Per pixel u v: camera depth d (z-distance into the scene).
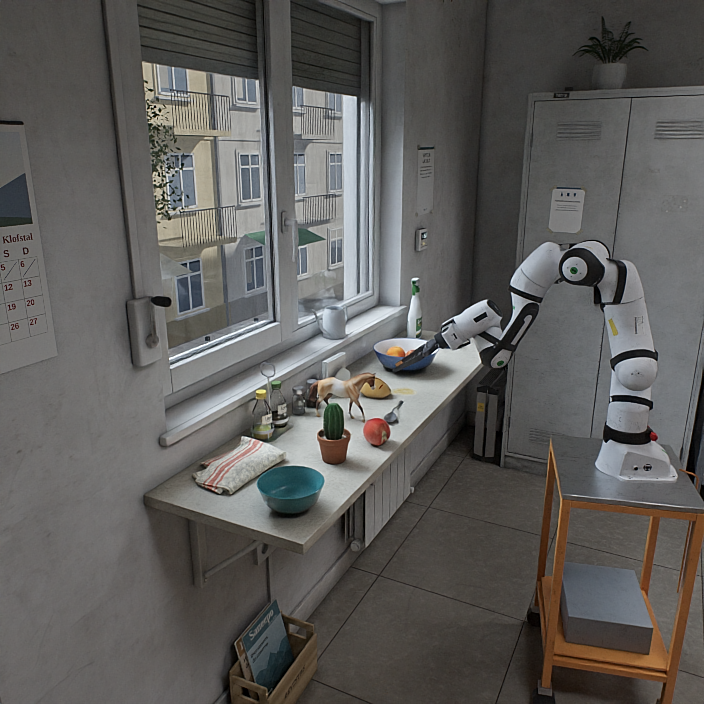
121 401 1.429
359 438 1.827
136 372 1.458
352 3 2.314
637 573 2.658
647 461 1.846
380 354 2.333
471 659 2.210
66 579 1.356
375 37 2.518
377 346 2.450
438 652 2.241
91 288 1.312
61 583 1.345
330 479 1.599
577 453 2.021
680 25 3.047
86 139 1.253
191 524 1.697
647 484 1.831
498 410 3.721
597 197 2.961
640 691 2.077
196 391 1.816
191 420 1.643
